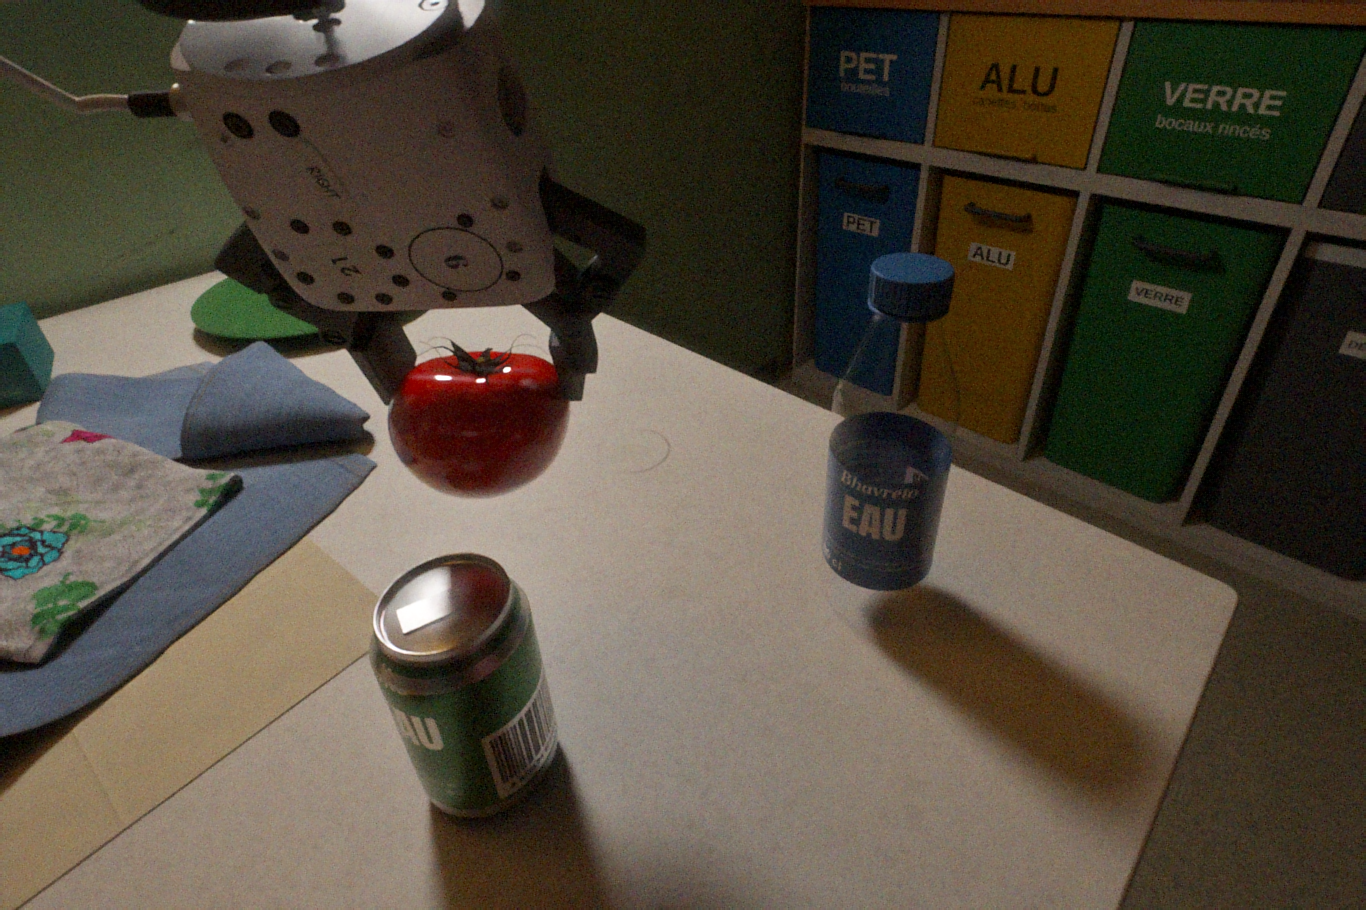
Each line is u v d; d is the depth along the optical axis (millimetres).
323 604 448
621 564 470
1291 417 1297
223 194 932
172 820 340
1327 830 1022
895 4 1423
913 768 350
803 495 522
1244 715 1172
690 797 341
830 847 321
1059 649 405
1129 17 1190
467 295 263
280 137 208
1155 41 1179
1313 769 1095
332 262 248
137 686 402
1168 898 956
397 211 229
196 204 914
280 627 434
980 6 1319
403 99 200
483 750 302
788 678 394
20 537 471
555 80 1230
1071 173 1348
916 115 1507
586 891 309
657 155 1459
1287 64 1081
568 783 349
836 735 365
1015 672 393
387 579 465
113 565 469
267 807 343
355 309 271
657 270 1575
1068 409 1584
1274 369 1285
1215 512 1463
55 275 837
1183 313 1346
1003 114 1388
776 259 1891
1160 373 1420
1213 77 1147
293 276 257
